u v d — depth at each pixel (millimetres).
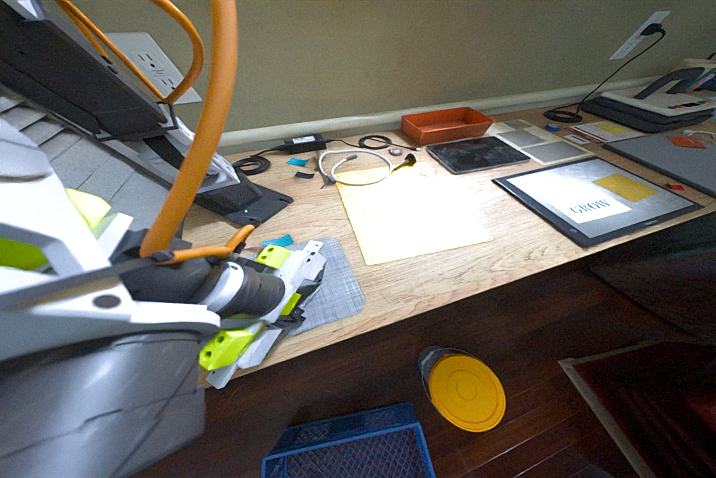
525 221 362
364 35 379
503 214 373
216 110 61
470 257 315
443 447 747
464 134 533
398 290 281
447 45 439
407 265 306
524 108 688
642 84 745
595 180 422
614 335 984
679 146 507
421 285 286
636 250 1037
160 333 70
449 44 438
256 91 412
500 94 612
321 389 853
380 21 367
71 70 142
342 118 519
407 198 397
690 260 810
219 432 771
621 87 724
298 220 363
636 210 368
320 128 514
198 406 65
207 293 111
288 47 363
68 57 134
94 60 141
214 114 61
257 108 443
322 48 379
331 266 302
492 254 318
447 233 342
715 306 822
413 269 301
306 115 491
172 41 315
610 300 1092
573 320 1027
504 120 623
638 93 578
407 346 953
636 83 730
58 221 55
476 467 717
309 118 500
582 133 570
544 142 538
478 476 704
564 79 633
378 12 355
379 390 851
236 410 811
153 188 522
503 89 597
